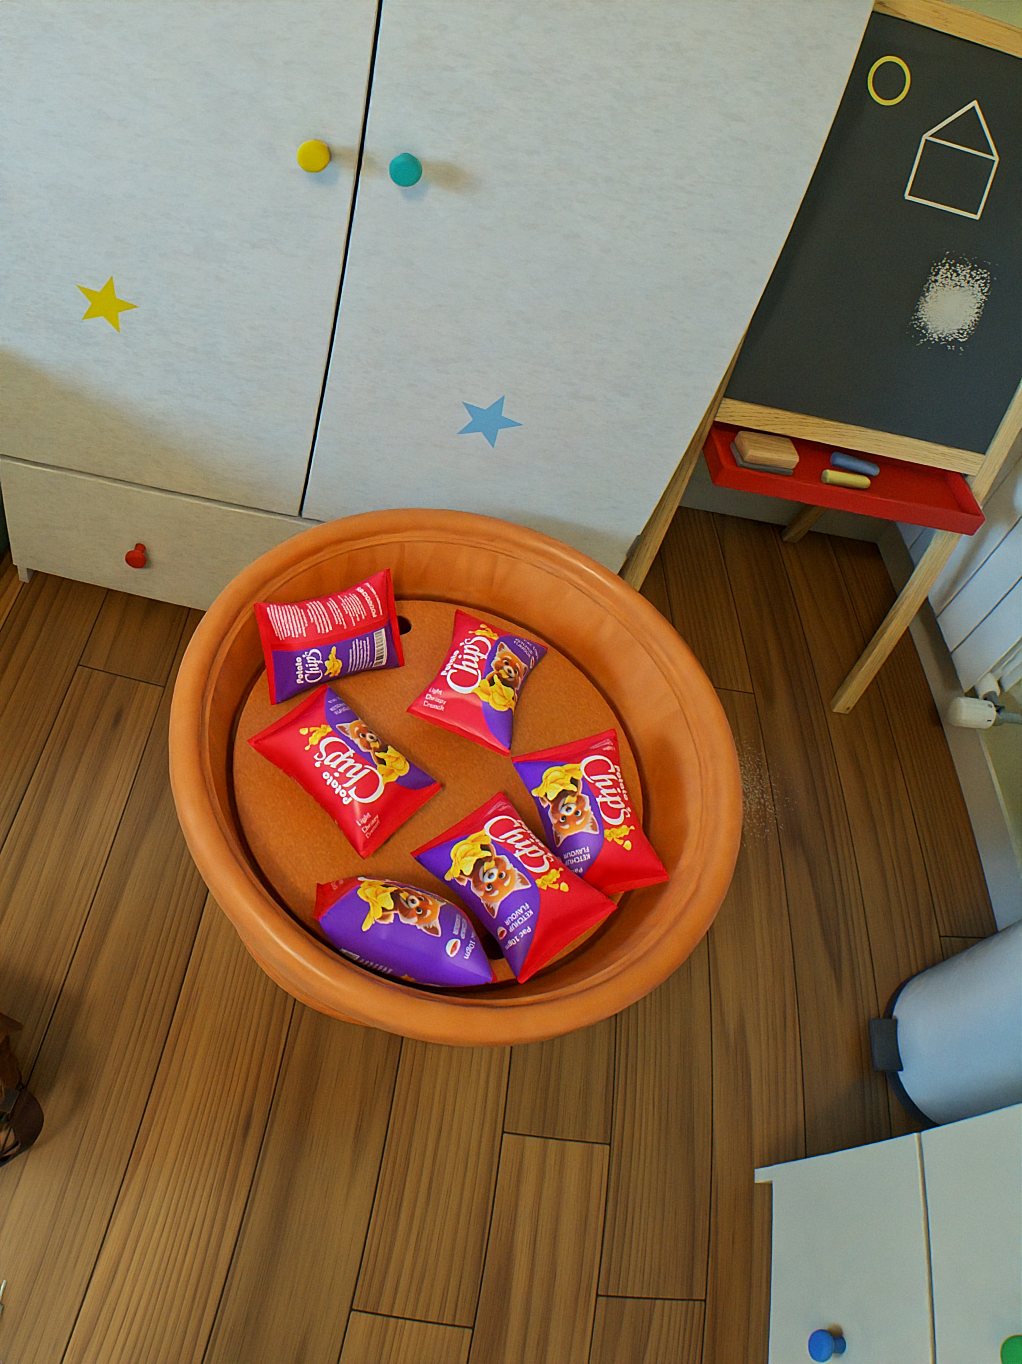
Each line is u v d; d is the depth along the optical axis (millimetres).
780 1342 465
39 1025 909
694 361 816
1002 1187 347
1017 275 793
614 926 671
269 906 644
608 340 838
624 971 569
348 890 674
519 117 732
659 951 573
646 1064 803
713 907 593
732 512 1521
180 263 953
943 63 733
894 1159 471
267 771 841
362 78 760
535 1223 679
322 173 833
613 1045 830
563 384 889
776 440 1007
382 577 923
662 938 588
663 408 863
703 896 603
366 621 887
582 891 636
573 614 922
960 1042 616
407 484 1048
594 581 901
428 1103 809
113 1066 869
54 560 1370
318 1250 688
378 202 833
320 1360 591
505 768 824
